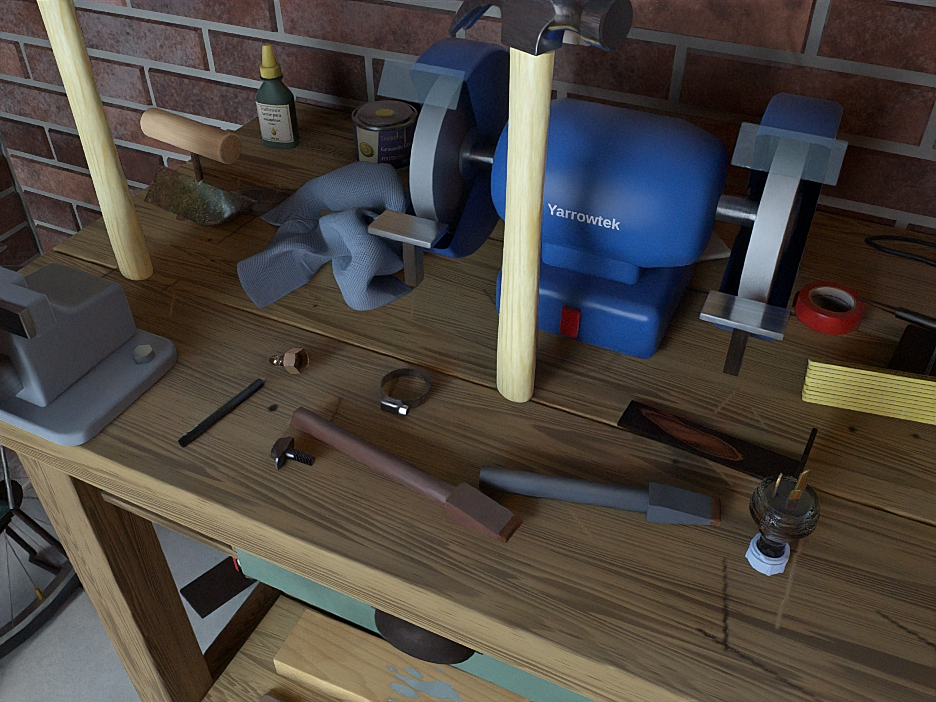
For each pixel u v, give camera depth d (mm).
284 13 1082
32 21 1291
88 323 680
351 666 1156
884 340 750
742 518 596
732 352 641
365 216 808
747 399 692
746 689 497
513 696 1122
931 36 784
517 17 501
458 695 1123
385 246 792
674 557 571
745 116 912
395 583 559
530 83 521
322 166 1006
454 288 813
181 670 1093
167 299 801
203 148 854
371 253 780
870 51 814
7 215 1556
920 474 627
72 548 921
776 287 747
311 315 781
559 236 702
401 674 1147
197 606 1536
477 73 690
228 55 1164
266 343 749
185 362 729
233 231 894
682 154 644
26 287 616
